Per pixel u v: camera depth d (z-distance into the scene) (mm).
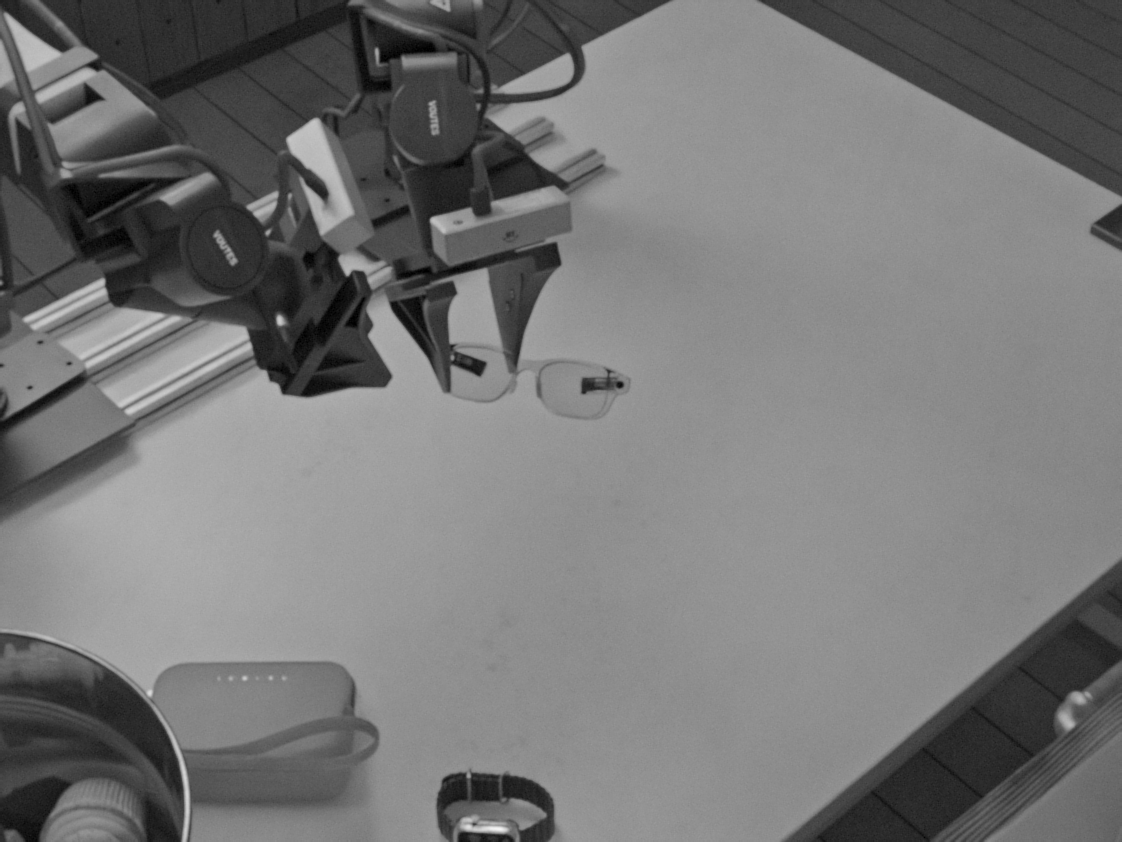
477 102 1677
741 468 1589
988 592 1492
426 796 1355
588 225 1821
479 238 1262
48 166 1140
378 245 1757
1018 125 3169
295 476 1583
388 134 1774
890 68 3289
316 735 1348
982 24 3389
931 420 1630
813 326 1717
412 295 1334
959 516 1550
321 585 1497
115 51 3044
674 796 1355
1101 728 1286
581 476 1582
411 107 1261
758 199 1850
